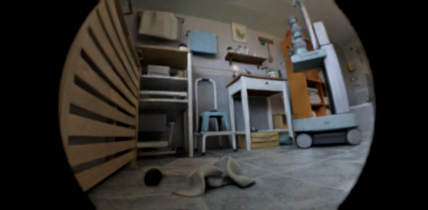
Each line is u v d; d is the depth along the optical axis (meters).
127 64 0.605
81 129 0.260
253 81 1.501
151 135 1.410
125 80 0.589
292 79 2.057
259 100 1.963
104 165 0.367
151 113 1.454
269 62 2.186
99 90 0.348
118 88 0.505
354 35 2.798
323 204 0.262
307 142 1.103
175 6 1.832
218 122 1.531
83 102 0.270
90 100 0.301
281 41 2.411
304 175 0.480
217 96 1.754
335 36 2.986
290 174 0.514
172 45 1.690
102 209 0.266
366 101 2.747
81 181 0.231
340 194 0.281
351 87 3.078
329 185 0.355
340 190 0.303
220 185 0.463
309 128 1.103
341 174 0.417
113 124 0.493
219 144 1.635
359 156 0.579
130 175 0.594
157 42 1.632
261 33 2.273
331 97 1.193
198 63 1.759
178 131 1.510
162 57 1.342
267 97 1.923
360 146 0.822
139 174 0.615
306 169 0.550
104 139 0.438
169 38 1.597
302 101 1.890
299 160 0.729
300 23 2.660
